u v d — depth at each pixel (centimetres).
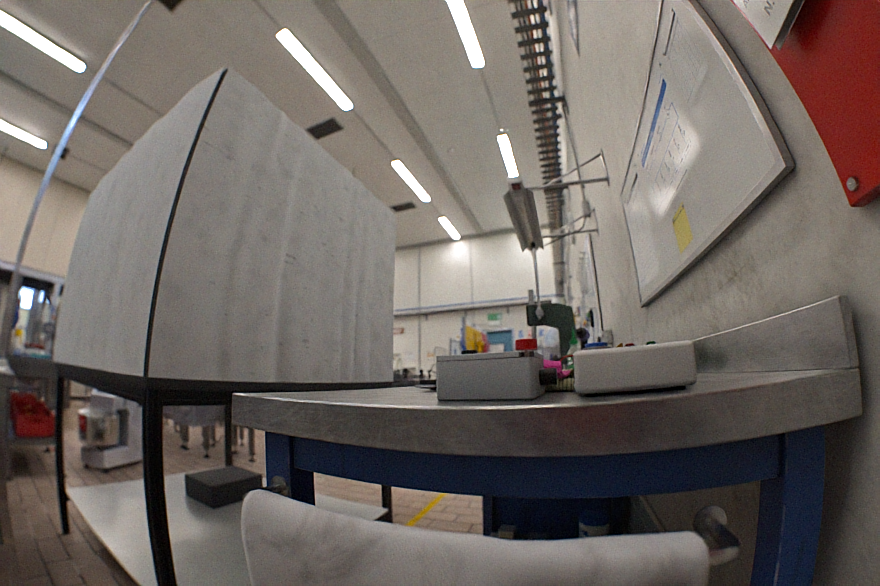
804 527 15.2
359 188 149.6
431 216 837.2
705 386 23.4
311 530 20.5
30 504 87.7
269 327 92.5
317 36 324.2
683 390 22.9
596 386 26.5
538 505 119.6
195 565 74.5
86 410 174.8
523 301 869.7
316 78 381.3
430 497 221.6
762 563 17.3
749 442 19.4
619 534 102.5
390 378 166.1
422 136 530.2
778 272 26.9
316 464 32.2
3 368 56.4
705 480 20.1
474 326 604.5
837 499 15.6
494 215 837.5
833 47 11.0
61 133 338.1
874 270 13.6
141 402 57.6
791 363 22.9
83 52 229.4
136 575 58.7
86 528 93.9
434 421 25.9
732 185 32.4
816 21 11.4
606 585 13.6
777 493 17.7
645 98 55.4
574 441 22.0
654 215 66.3
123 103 338.1
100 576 68.0
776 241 26.6
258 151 91.9
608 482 22.9
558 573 15.0
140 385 57.1
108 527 77.3
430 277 977.7
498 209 805.8
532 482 25.0
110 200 95.6
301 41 327.2
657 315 76.4
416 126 504.6
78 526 92.2
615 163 99.1
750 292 33.2
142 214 70.3
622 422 21.1
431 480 27.8
